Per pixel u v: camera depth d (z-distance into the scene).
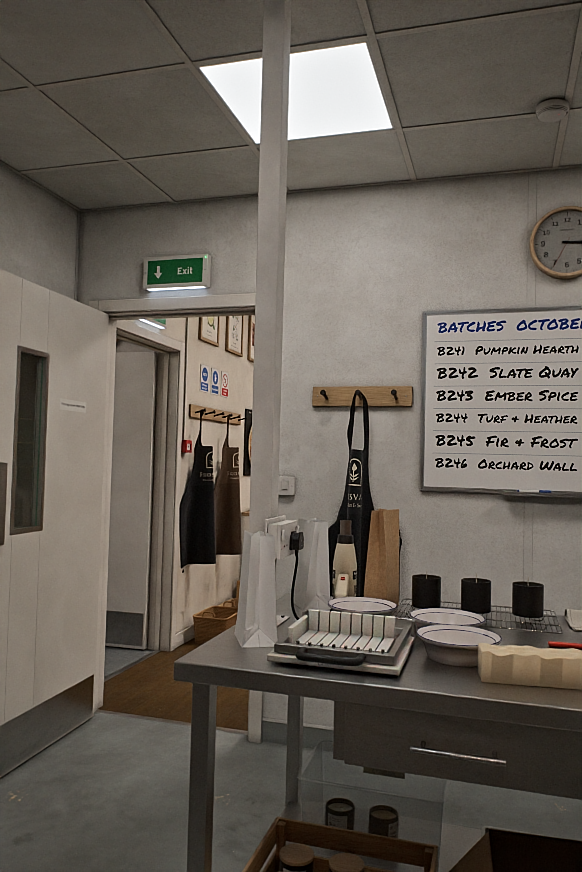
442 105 2.465
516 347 2.953
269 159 1.796
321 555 1.956
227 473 5.431
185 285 3.383
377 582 1.912
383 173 3.056
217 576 5.480
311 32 2.065
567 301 2.919
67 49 2.183
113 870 2.187
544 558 2.900
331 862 1.588
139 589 4.701
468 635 1.549
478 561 2.975
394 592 1.951
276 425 1.785
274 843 1.689
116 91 2.427
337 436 3.177
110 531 4.775
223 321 5.526
